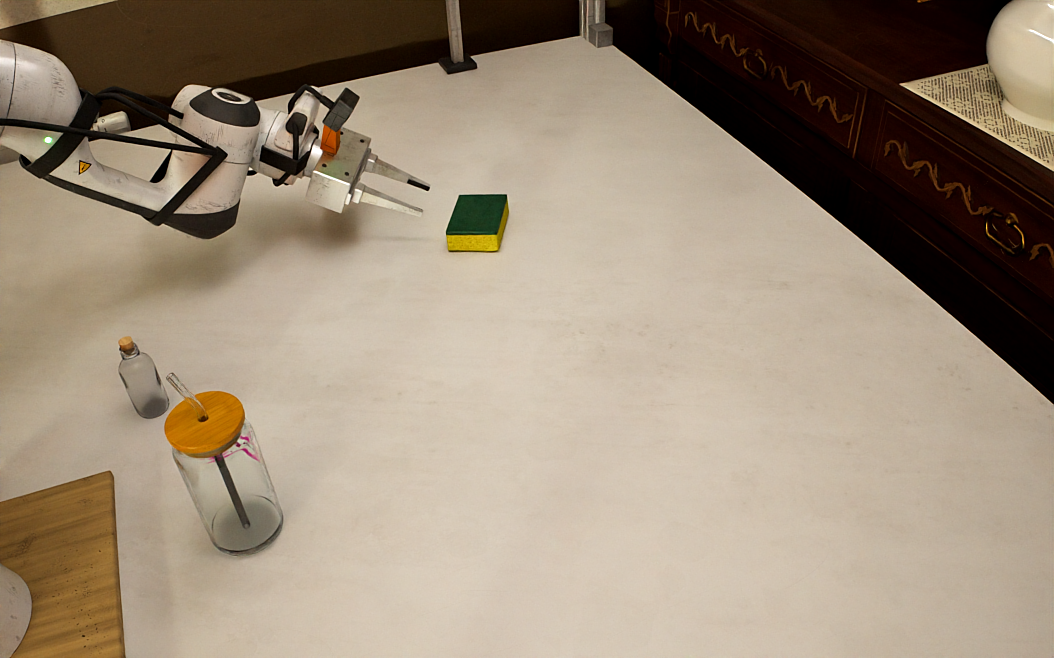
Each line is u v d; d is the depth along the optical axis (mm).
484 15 1909
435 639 743
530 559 801
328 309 1100
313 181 1101
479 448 909
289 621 762
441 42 1913
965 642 706
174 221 1036
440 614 762
